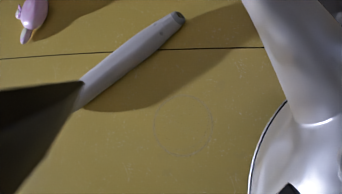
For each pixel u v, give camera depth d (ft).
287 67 0.420
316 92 0.411
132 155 1.087
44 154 0.214
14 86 1.339
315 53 0.376
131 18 1.166
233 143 0.972
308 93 0.423
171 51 1.090
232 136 0.976
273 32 0.392
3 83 1.369
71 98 0.211
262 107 0.956
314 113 0.442
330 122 0.425
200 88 1.035
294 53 0.390
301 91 0.432
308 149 0.444
